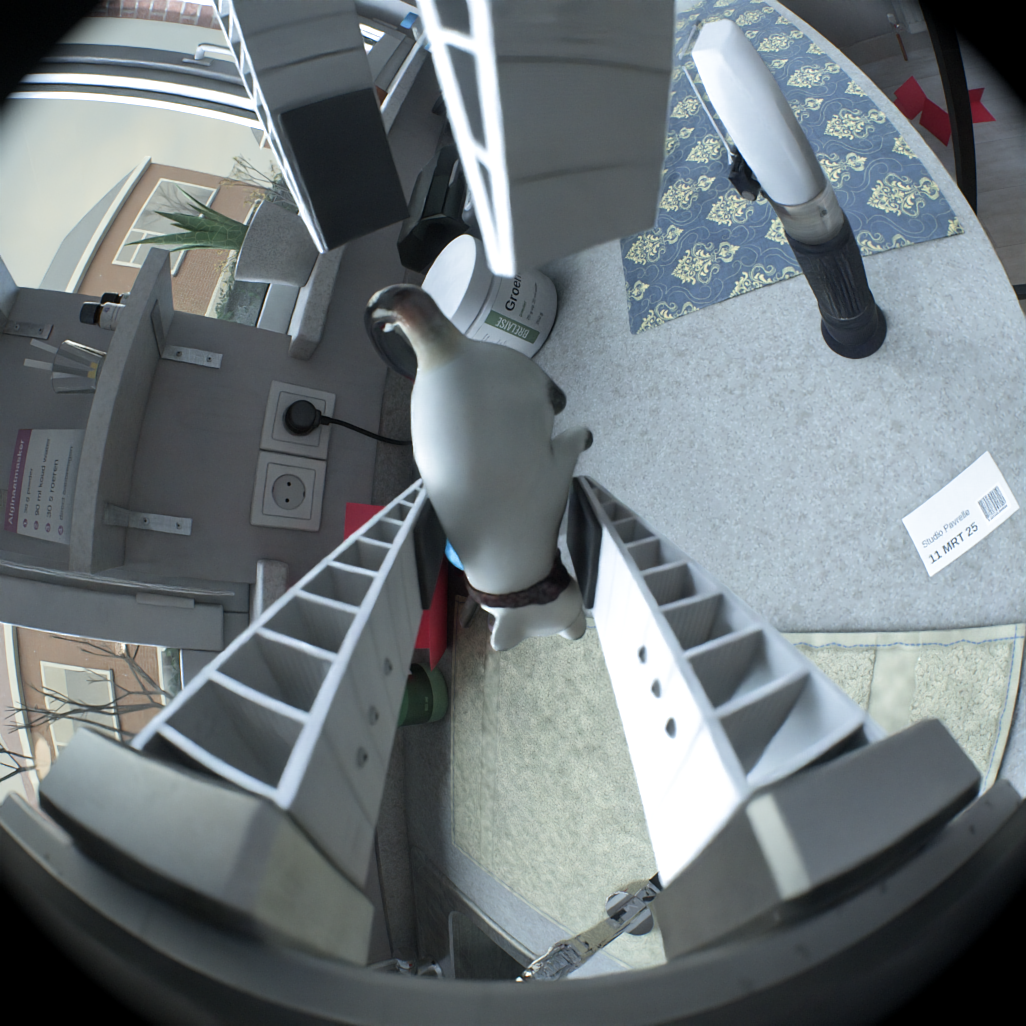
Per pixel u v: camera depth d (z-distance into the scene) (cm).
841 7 35.3
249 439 41.0
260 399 42.0
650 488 25.0
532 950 24.1
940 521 11.7
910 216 11.7
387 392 50.9
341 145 5.7
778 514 18.5
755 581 19.0
